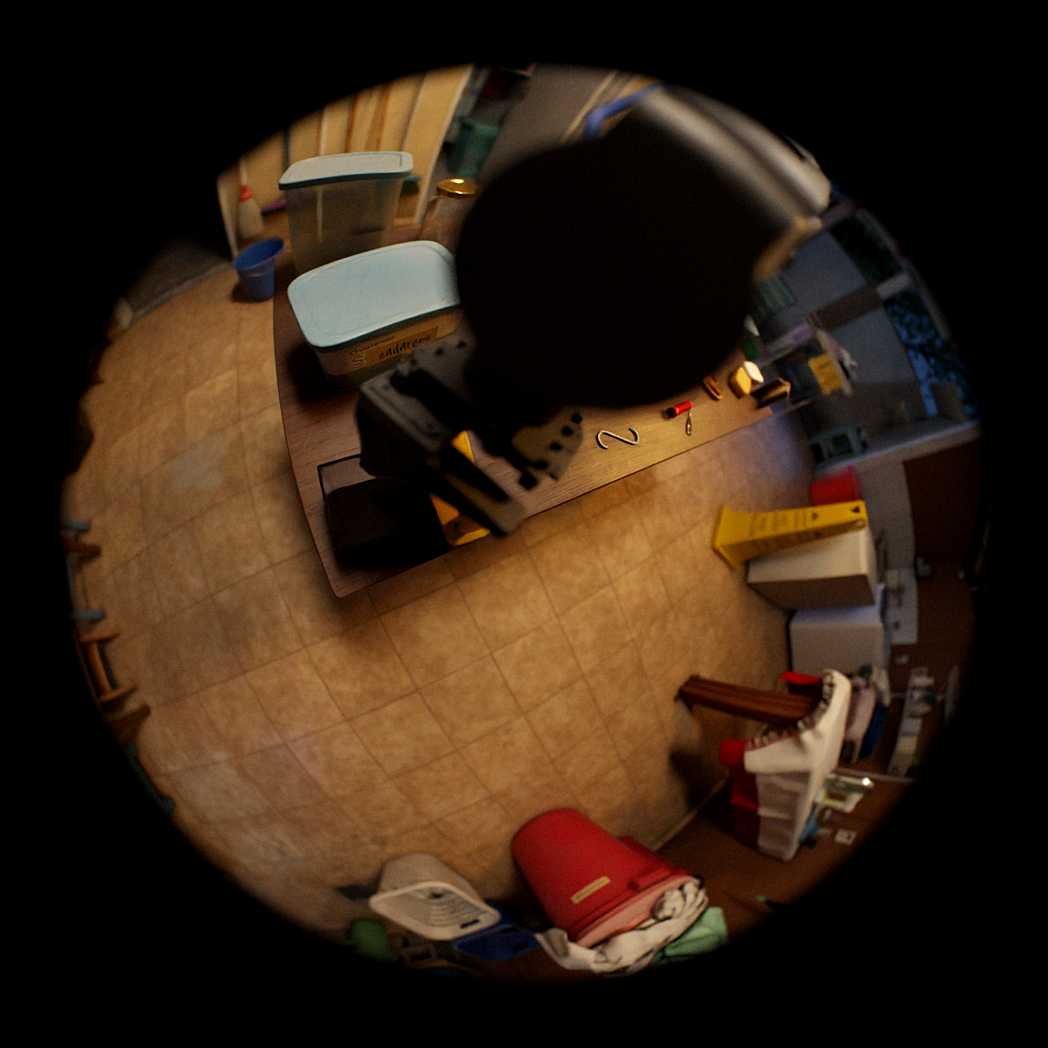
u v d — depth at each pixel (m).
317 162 0.130
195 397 0.732
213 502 0.761
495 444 0.136
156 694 0.484
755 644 1.776
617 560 1.370
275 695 0.756
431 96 0.363
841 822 0.491
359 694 0.887
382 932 0.454
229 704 0.659
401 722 0.922
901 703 0.834
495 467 0.366
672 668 1.420
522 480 0.147
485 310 0.050
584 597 1.278
